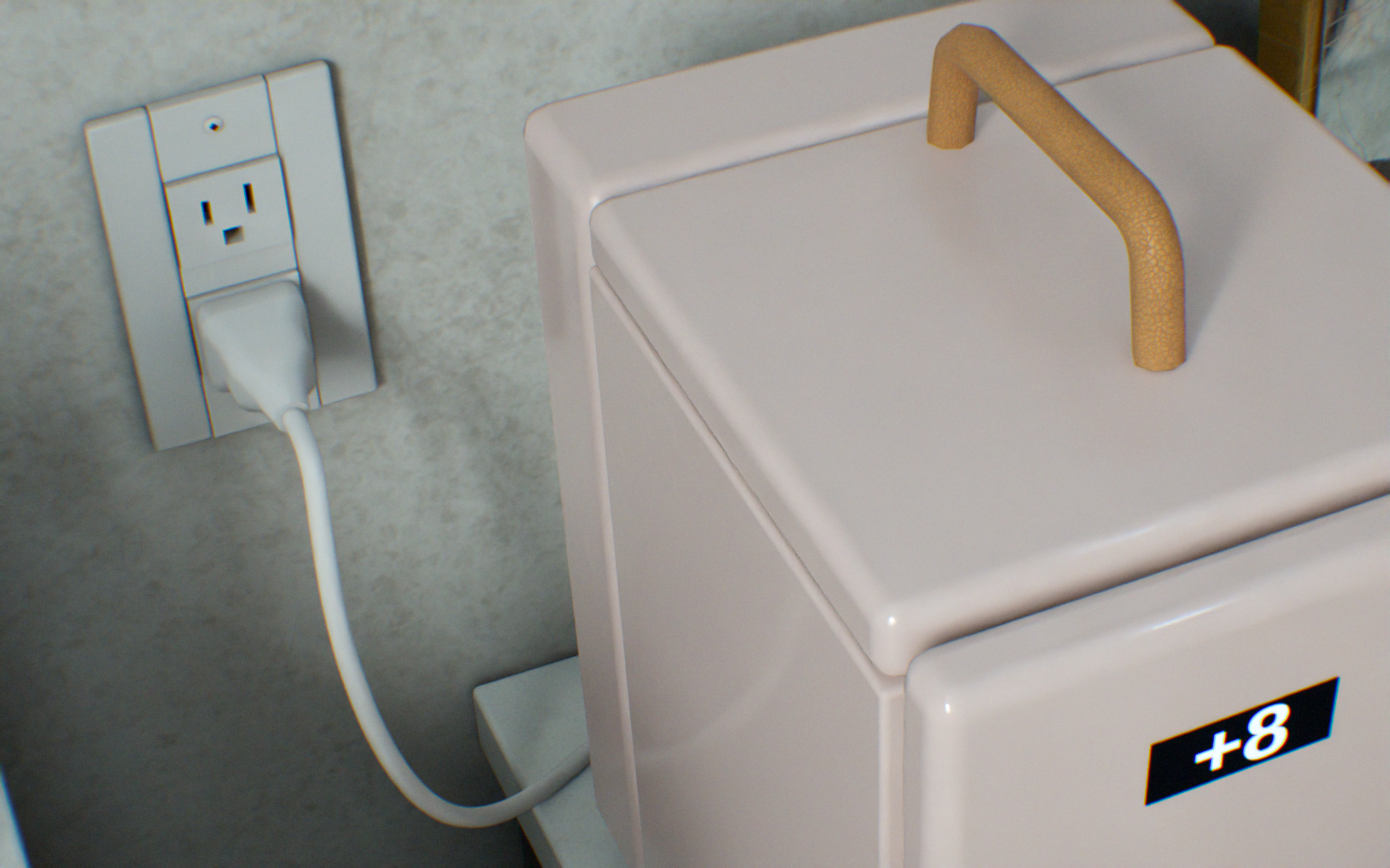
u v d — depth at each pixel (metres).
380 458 0.800
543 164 0.638
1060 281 0.578
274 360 0.716
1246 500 0.519
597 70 0.747
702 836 0.682
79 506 0.765
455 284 0.772
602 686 0.744
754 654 0.584
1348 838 0.561
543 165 0.638
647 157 0.625
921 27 0.669
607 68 0.748
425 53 0.721
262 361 0.716
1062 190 0.607
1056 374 0.552
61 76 0.679
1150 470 0.525
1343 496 0.527
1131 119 0.630
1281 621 0.504
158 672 0.815
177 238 0.716
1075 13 0.673
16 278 0.710
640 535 0.651
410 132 0.735
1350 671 0.524
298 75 0.703
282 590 0.815
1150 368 0.550
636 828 0.761
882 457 0.532
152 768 0.838
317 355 0.761
